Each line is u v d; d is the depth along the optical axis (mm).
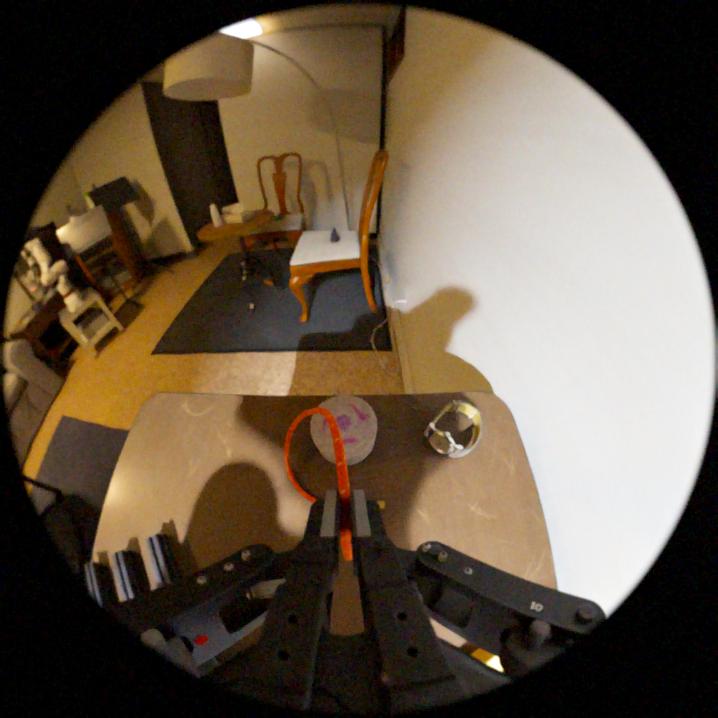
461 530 200
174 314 1622
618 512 128
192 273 2093
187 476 230
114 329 1535
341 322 1504
